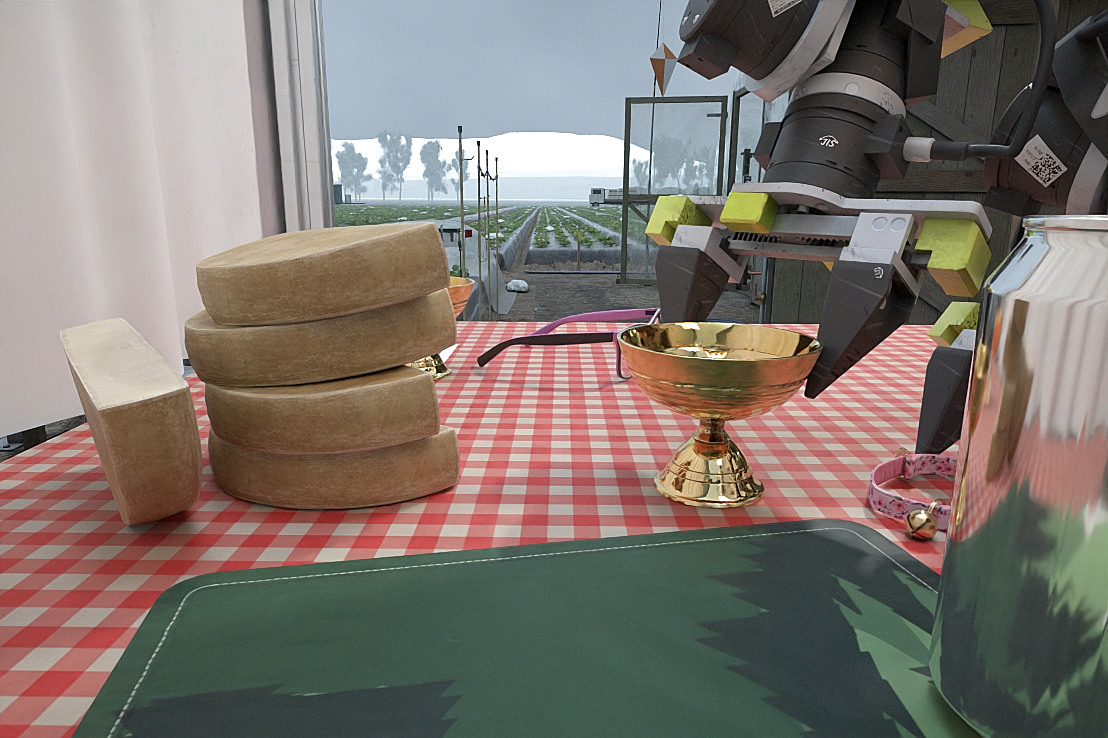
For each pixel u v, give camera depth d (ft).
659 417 1.468
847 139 1.116
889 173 1.147
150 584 0.820
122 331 1.059
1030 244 0.522
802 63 1.115
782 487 1.112
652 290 25.769
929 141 1.103
